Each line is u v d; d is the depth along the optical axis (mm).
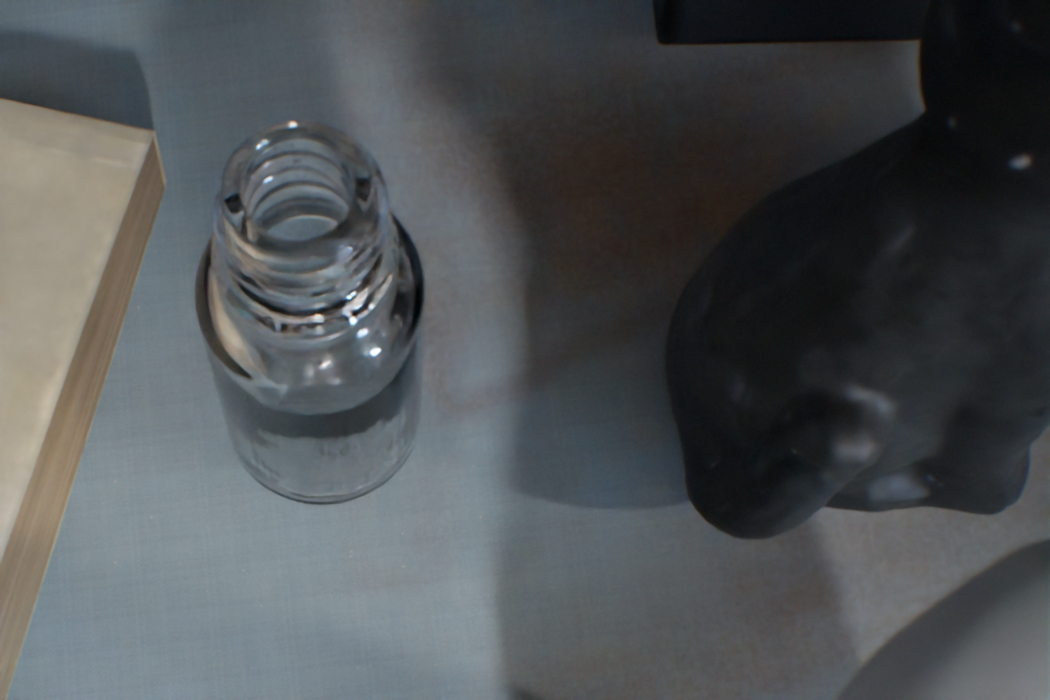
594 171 256
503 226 255
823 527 239
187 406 249
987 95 144
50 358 231
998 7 145
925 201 179
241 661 238
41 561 239
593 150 257
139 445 248
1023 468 227
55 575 243
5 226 239
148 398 250
